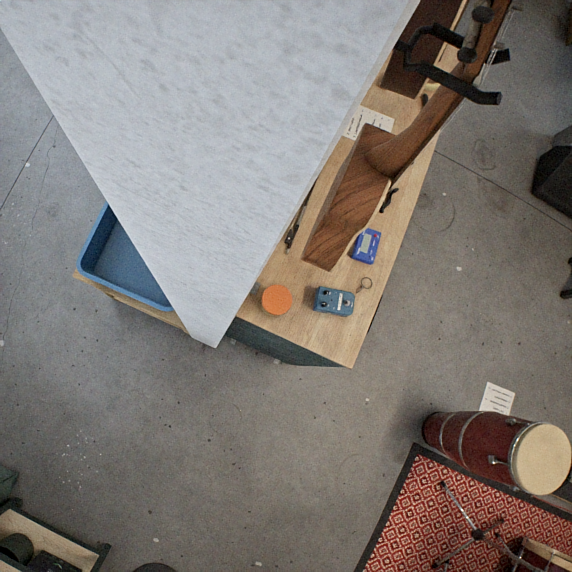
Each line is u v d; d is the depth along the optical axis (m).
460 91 0.293
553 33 2.185
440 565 1.891
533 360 1.990
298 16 0.067
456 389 1.977
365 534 1.915
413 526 1.911
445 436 1.689
